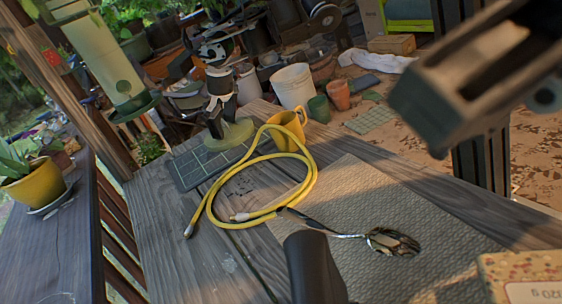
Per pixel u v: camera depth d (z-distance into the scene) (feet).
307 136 2.185
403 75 0.360
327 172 1.774
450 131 0.338
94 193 2.818
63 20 1.008
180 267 1.615
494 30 0.395
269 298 1.289
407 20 8.944
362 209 1.467
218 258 1.570
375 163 1.710
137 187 2.498
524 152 4.805
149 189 2.400
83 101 5.978
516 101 0.455
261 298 1.301
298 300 0.775
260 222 1.633
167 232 1.890
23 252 2.332
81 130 2.393
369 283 1.170
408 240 1.221
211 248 1.645
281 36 2.053
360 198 1.526
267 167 2.059
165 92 7.512
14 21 2.049
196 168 2.375
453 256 1.136
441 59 0.382
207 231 1.765
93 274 1.843
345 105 7.689
